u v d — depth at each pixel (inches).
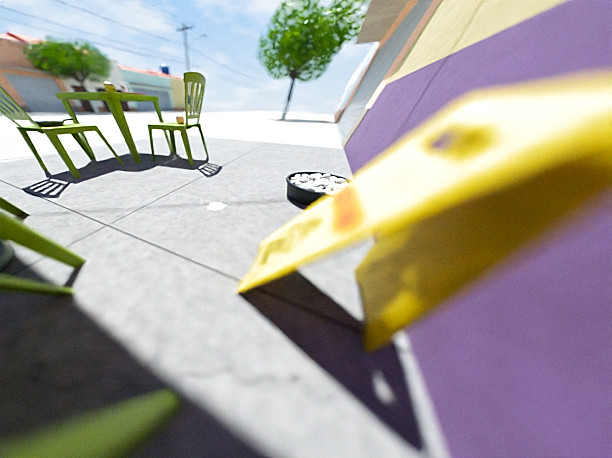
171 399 11.88
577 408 7.74
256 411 12.16
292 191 38.71
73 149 85.83
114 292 19.84
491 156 5.22
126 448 7.41
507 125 5.47
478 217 7.15
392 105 51.39
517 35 20.37
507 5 24.43
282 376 13.77
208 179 51.79
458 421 10.83
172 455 10.58
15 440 10.99
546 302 9.81
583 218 4.58
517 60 18.82
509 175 4.66
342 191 13.35
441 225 9.08
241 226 31.28
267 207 37.45
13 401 12.44
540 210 5.25
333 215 11.76
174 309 18.25
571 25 15.35
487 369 10.70
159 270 22.60
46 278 21.35
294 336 16.21
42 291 17.36
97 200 39.32
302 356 14.90
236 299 19.29
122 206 37.08
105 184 47.50
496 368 10.39
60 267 22.83
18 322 16.97
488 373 10.59
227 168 61.56
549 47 16.25
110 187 45.77
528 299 10.47
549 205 5.07
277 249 17.39
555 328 9.17
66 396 12.68
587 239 9.51
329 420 11.85
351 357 14.88
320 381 13.54
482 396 10.40
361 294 19.99
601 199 4.25
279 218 33.73
